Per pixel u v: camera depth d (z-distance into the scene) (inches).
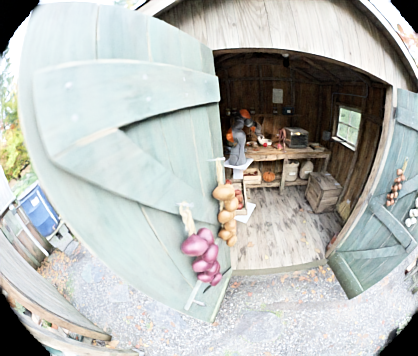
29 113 2.09
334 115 66.62
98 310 32.43
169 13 14.93
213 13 14.97
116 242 7.28
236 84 85.20
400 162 15.94
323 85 72.34
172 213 13.27
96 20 3.11
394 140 17.07
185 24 16.39
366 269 24.12
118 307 37.41
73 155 4.34
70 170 4.26
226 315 38.46
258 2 12.64
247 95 88.15
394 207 18.03
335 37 12.86
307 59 50.87
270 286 46.78
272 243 66.02
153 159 9.54
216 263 17.29
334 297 32.03
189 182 16.00
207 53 16.47
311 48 15.85
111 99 5.71
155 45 8.07
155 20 6.92
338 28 11.30
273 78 77.71
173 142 12.62
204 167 19.48
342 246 39.20
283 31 15.29
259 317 35.53
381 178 23.34
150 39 7.39
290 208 85.55
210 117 19.87
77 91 3.81
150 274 10.04
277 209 86.89
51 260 46.83
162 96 9.39
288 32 15.19
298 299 37.96
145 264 9.62
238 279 52.54
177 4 13.73
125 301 40.94
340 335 15.00
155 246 10.93
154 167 9.71
